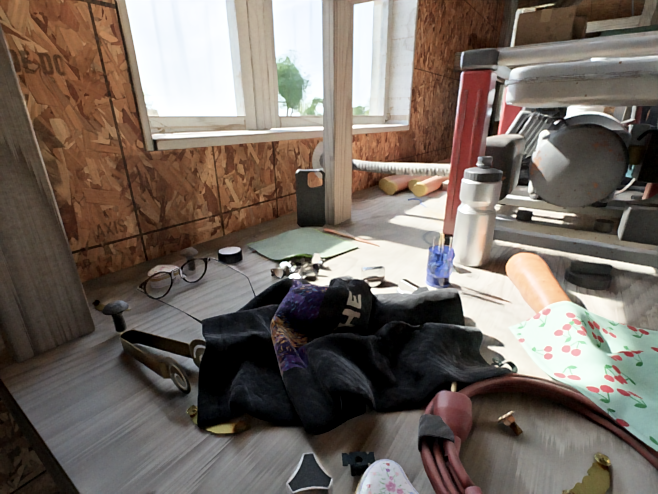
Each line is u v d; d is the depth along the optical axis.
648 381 0.367
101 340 0.460
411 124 1.689
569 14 1.827
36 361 0.421
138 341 0.450
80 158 0.590
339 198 0.926
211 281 0.624
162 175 0.714
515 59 0.625
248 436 0.320
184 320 0.504
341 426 0.329
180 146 0.721
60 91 0.549
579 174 0.706
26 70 0.511
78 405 0.356
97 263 0.647
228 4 0.900
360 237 0.846
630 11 4.467
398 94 1.631
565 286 0.595
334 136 0.850
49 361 0.421
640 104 0.713
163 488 0.275
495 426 0.328
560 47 0.585
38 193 0.396
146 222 0.707
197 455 0.302
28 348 0.420
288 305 0.423
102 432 0.325
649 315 0.507
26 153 0.381
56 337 0.442
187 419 0.338
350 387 0.318
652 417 0.312
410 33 1.518
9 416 0.583
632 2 4.049
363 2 0.784
